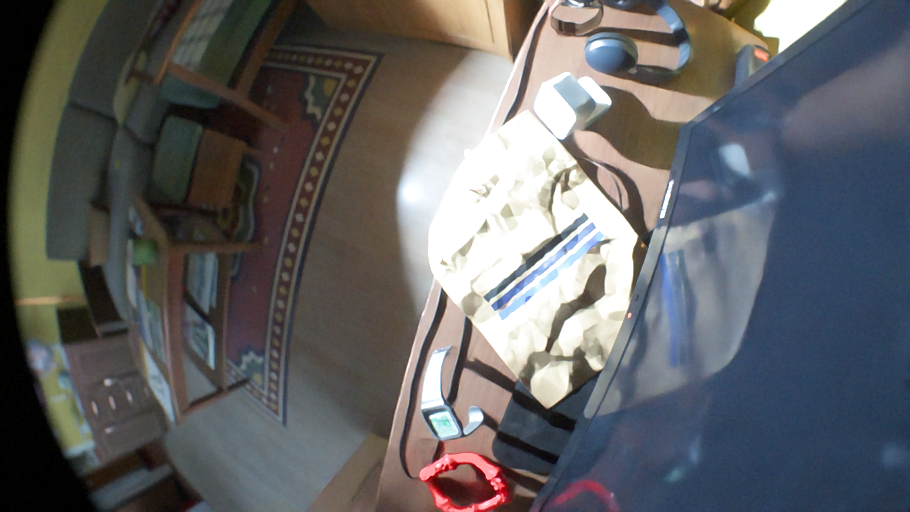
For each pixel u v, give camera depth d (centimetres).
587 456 22.8
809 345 8.1
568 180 36.6
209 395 60.4
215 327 70.1
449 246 36.7
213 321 70.2
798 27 34.4
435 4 66.5
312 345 87.0
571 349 34.3
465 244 36.5
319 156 90.7
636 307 27.6
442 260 36.4
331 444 84.1
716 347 14.2
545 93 31.0
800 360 8.2
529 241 36.0
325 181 90.2
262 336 86.6
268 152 91.3
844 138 8.5
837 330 6.9
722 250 17.2
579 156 37.6
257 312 87.2
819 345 7.5
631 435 18.2
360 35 94.4
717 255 17.6
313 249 89.2
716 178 20.6
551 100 31.0
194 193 61.3
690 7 39.2
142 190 58.8
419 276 88.4
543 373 34.1
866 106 7.0
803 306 9.2
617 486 15.9
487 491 34.5
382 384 86.1
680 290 20.9
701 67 38.4
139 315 41.3
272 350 86.2
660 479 12.5
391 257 88.9
